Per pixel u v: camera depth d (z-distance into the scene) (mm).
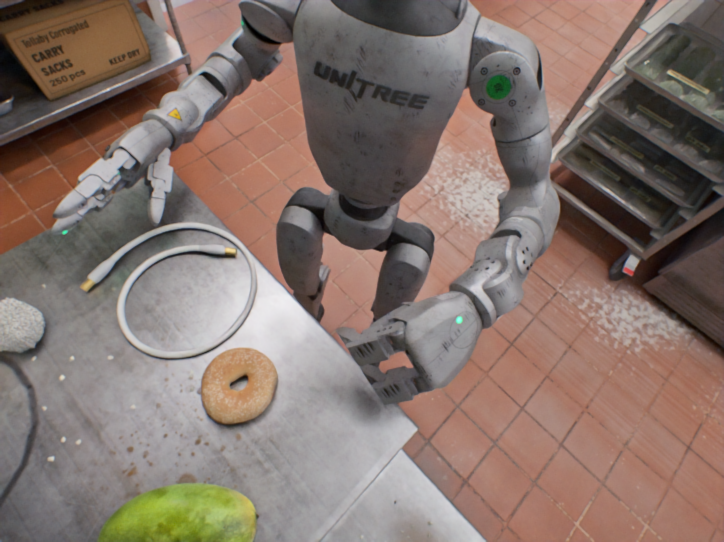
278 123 1856
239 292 536
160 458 442
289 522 428
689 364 1526
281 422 471
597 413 1408
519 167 515
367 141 536
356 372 506
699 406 1459
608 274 1670
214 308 523
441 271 1597
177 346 497
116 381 473
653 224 1426
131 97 1836
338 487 447
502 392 1406
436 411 1354
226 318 519
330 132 549
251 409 451
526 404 1397
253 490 438
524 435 1349
